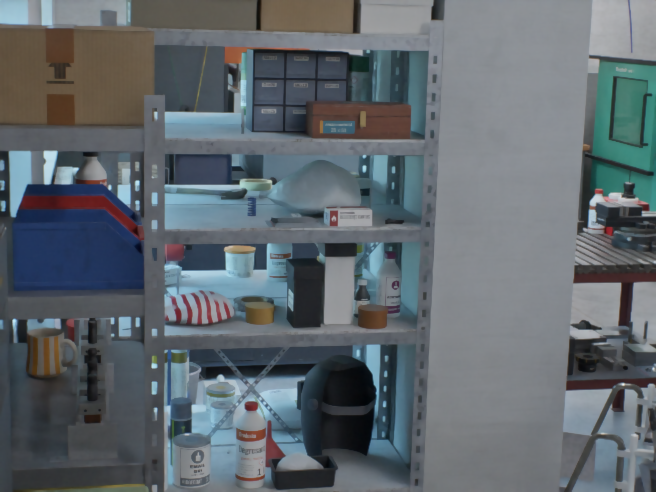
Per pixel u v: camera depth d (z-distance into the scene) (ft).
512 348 11.207
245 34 10.125
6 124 6.914
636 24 31.428
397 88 12.102
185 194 12.271
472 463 11.357
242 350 18.953
